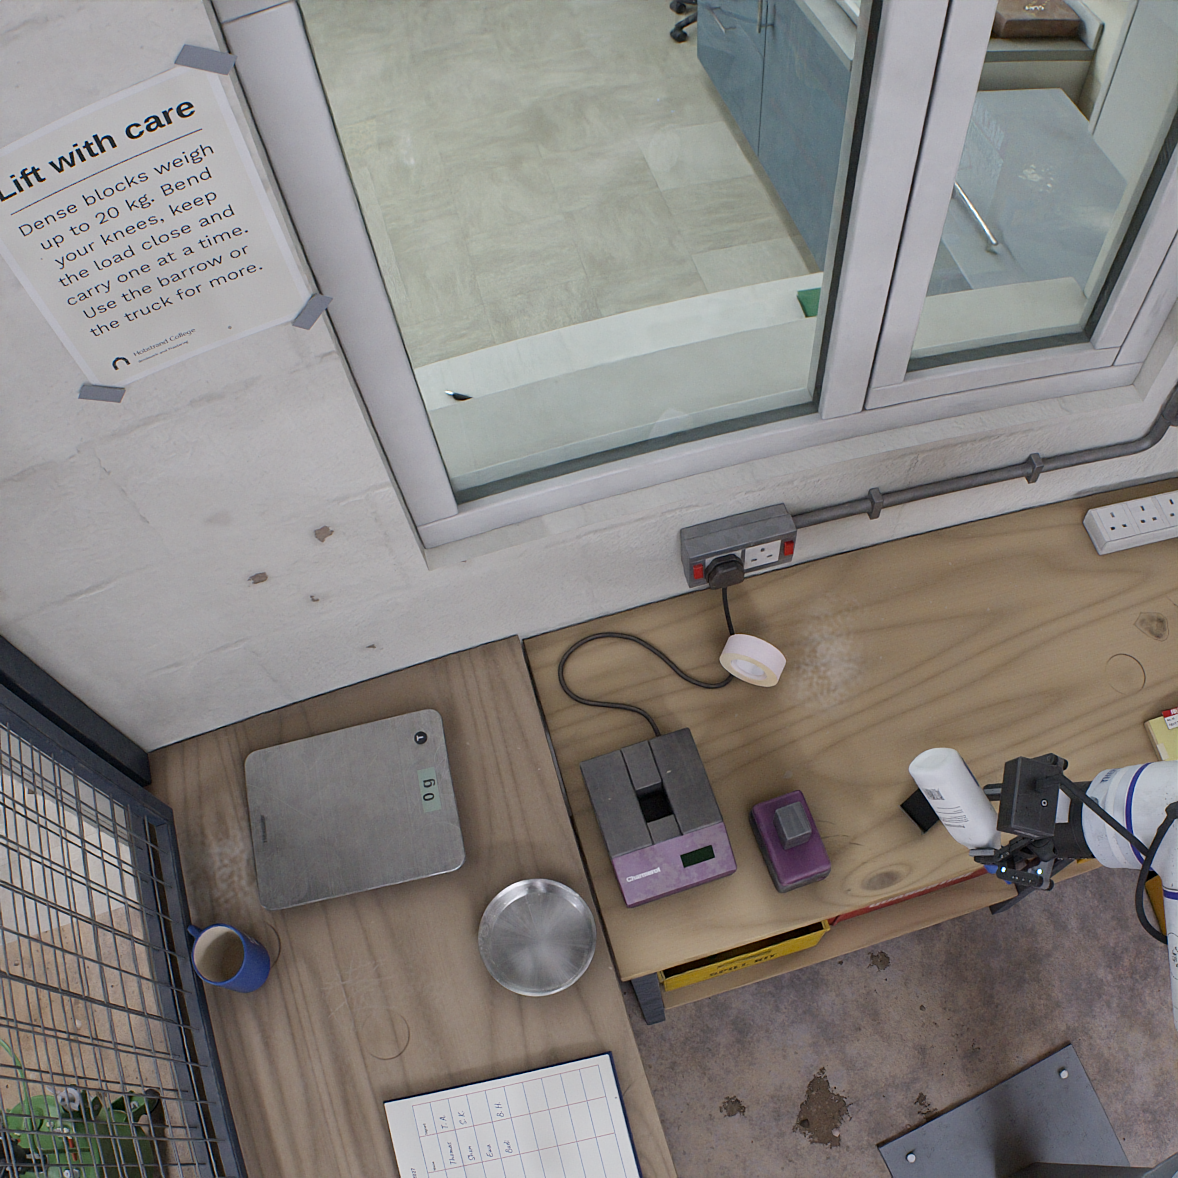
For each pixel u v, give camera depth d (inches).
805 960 83.60
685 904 57.56
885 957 92.22
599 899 57.64
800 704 60.67
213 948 54.28
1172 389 54.71
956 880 83.26
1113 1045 89.84
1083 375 53.58
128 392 33.57
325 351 35.67
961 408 54.04
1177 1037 89.91
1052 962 91.97
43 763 55.91
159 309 30.53
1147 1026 90.25
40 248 25.93
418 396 41.65
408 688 60.16
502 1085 53.51
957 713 60.53
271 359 35.01
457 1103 53.24
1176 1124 87.73
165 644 49.77
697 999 82.95
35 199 24.15
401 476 46.24
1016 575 63.03
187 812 58.17
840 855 58.27
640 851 55.33
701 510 54.66
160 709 55.42
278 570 47.60
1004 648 61.67
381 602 53.38
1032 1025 90.45
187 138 24.71
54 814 95.85
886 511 60.30
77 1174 72.57
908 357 48.56
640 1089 54.10
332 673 58.53
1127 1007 90.76
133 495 38.85
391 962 55.88
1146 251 43.98
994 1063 89.58
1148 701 60.80
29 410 32.12
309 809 56.98
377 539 48.11
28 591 41.51
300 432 39.35
